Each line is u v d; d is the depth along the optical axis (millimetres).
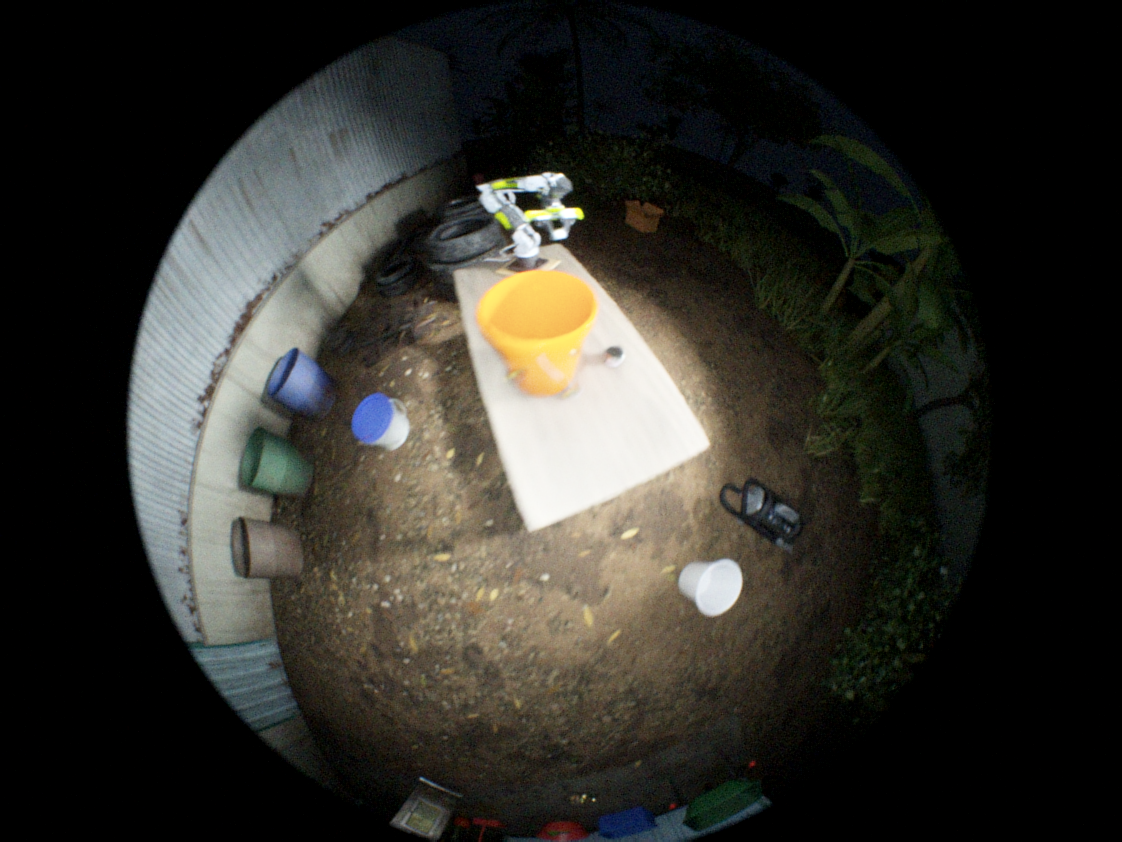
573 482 621
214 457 521
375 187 1538
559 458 644
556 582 1114
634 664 909
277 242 707
